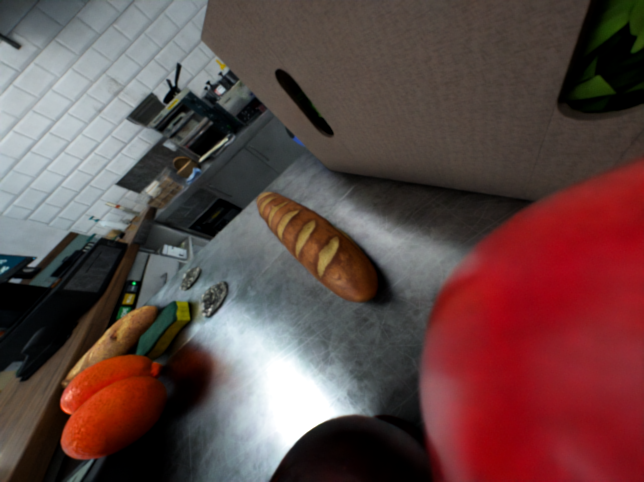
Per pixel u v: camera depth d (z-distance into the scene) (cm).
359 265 17.1
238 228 44.1
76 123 123.6
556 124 9.6
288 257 28.3
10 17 95.3
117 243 87.6
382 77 12.4
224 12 14.5
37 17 98.5
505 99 9.8
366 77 13.0
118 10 108.5
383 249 20.3
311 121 22.8
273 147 139.3
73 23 104.0
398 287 17.3
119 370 25.4
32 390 46.0
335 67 13.6
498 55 8.4
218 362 24.3
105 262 73.6
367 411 13.7
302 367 18.1
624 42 7.9
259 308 25.7
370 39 10.6
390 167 22.4
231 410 19.6
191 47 128.7
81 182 139.8
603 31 7.1
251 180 145.1
